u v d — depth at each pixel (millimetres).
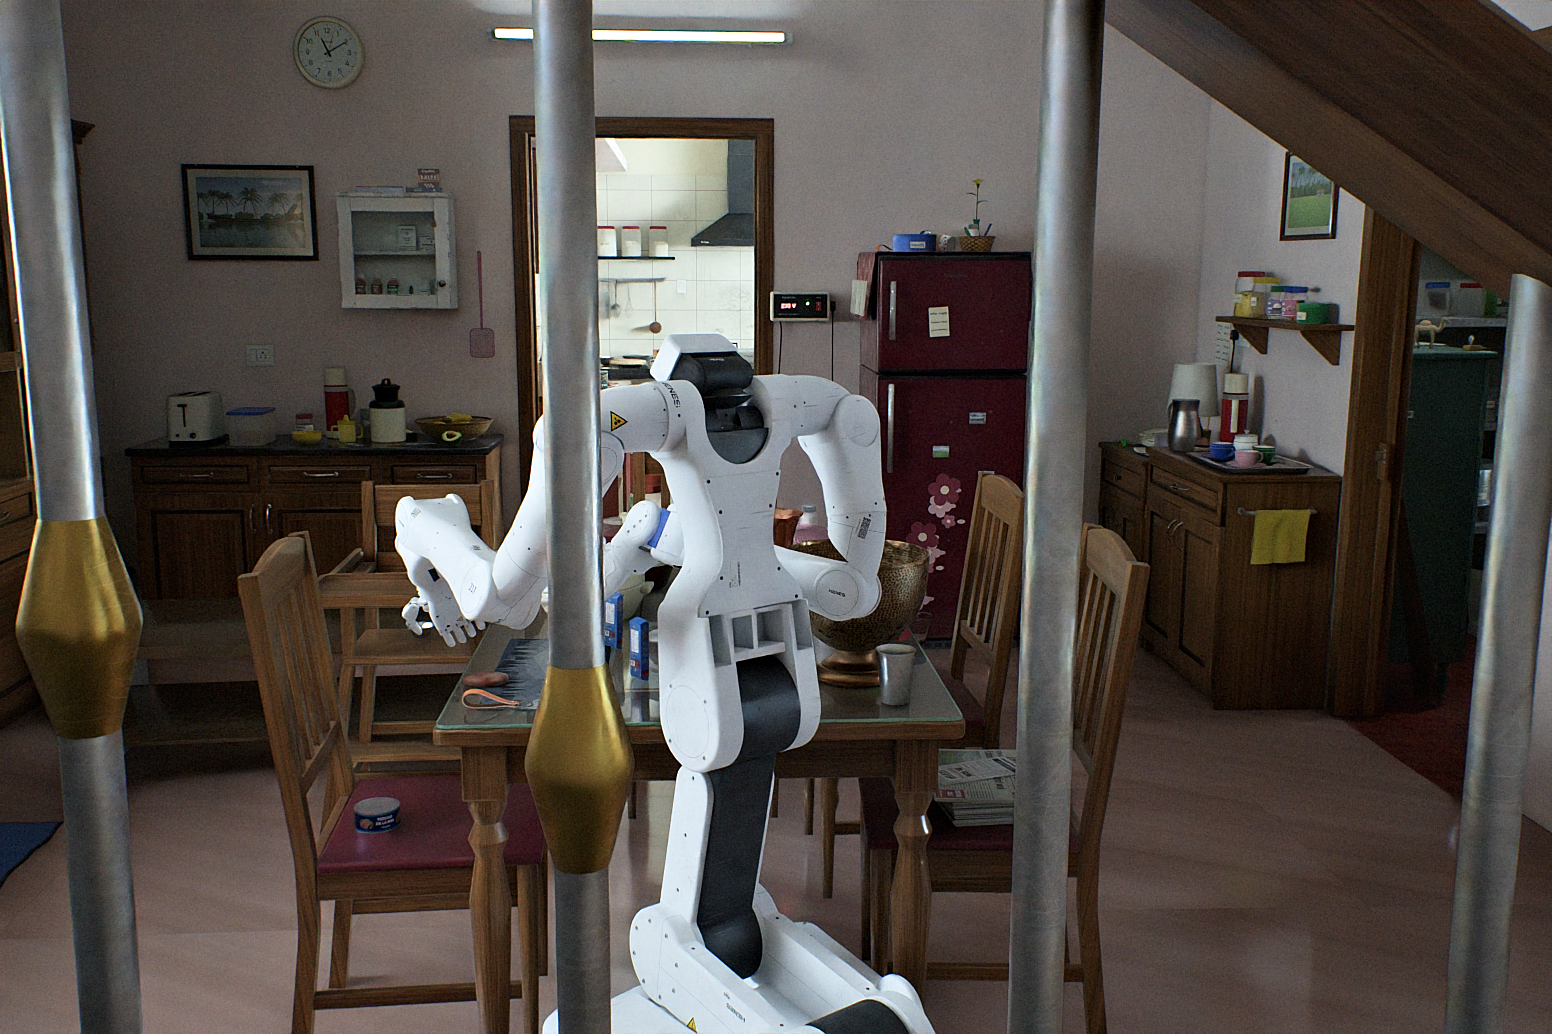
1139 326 6217
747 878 2270
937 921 3378
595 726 397
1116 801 4135
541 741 399
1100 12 376
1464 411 4995
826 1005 2204
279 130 5872
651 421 2011
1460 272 6205
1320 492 4862
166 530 5666
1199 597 5062
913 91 5987
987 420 5579
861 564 2221
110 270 5933
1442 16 360
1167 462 5384
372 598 3274
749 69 5934
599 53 5889
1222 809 4080
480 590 2055
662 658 2153
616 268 9812
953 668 3830
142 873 3641
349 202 5774
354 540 5716
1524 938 3321
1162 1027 2919
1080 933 2754
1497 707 416
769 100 5960
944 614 5709
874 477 2233
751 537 2123
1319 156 406
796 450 6228
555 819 401
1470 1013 433
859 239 6082
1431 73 359
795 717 2149
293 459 5644
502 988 2538
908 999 2093
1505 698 415
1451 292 6218
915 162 6039
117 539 6130
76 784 395
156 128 5845
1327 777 4339
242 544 5699
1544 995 3066
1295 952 3240
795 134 5990
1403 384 4727
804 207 6046
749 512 2120
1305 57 359
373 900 3048
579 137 373
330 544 5713
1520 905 3490
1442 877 3643
